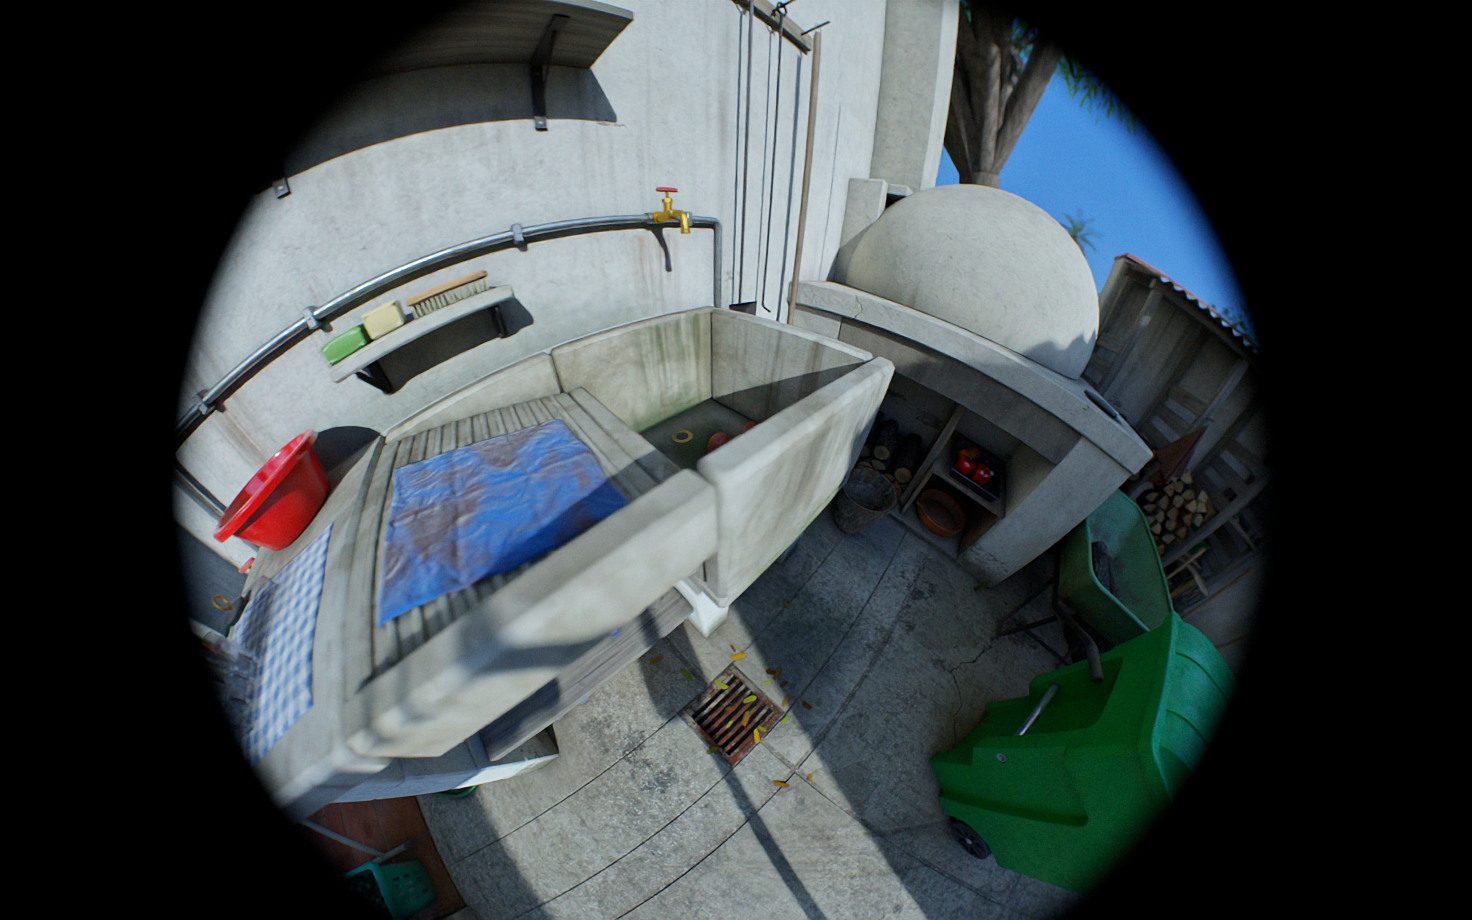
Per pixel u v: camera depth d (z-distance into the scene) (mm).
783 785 567
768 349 718
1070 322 480
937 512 1280
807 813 497
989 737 398
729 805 528
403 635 147
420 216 206
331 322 175
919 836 373
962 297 668
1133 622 298
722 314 762
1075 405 462
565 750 601
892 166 765
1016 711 500
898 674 791
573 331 590
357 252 155
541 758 501
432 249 260
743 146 504
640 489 386
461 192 231
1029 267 472
